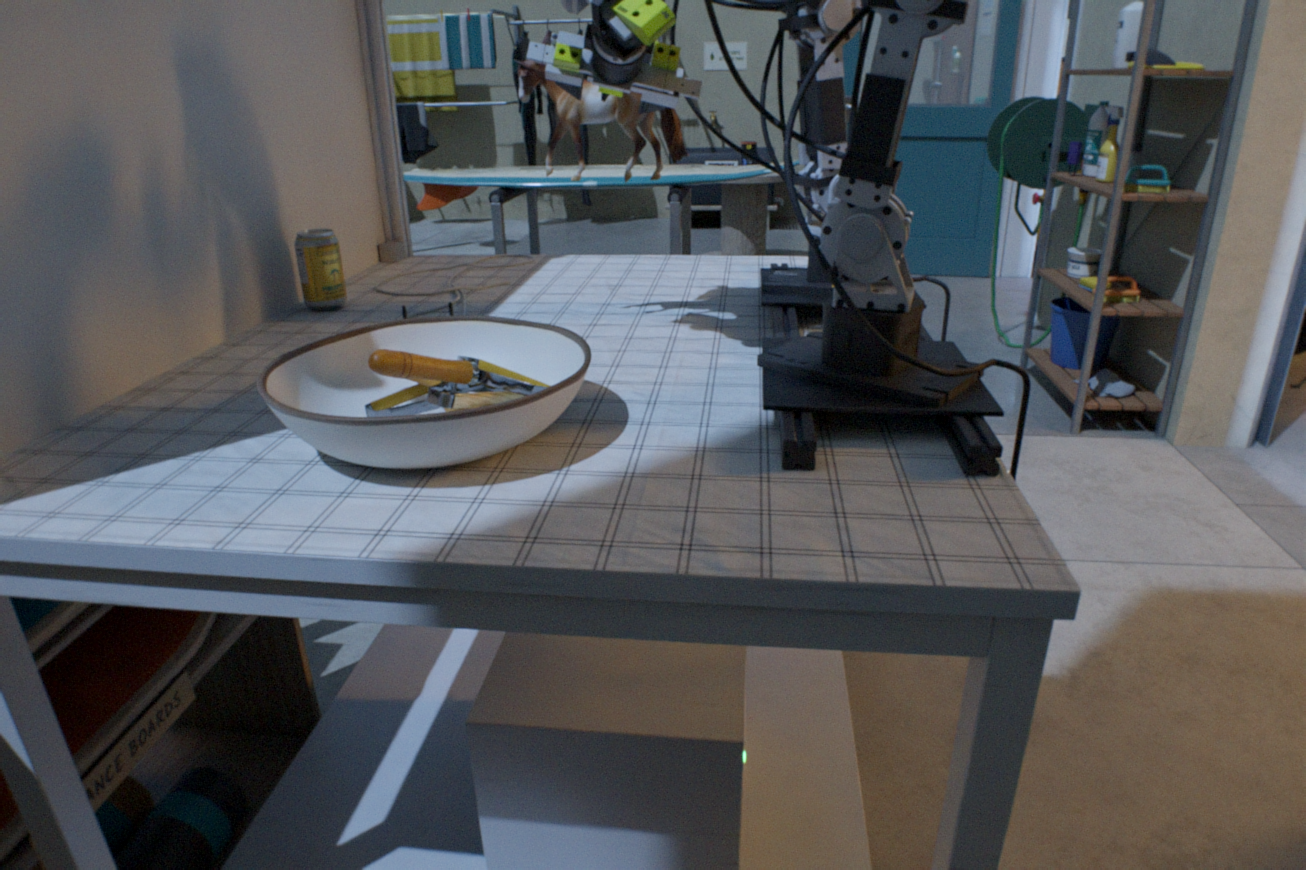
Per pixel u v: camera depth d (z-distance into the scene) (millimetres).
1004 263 5237
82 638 1213
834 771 1249
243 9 1181
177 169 1059
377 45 1544
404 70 7127
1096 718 1659
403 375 777
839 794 1208
